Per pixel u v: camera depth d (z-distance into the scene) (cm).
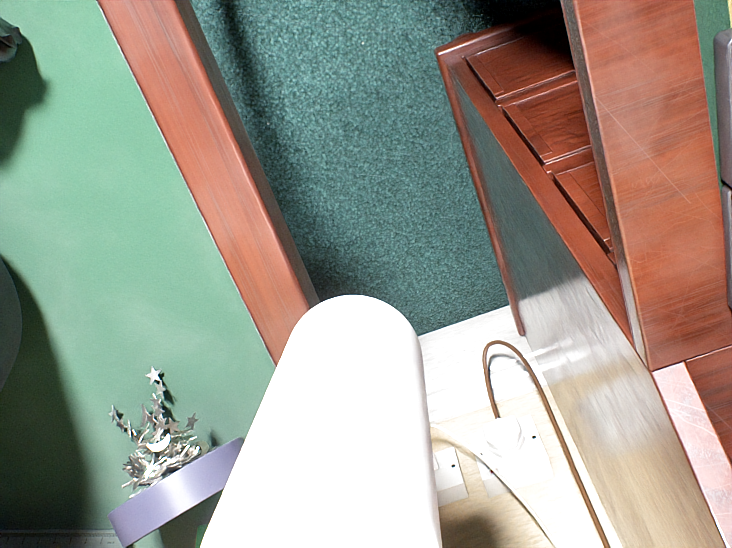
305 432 26.6
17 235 44.8
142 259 46.2
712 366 44.6
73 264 46.0
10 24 39.3
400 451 27.2
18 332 44.2
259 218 45.6
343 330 37.8
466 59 99.0
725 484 41.7
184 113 42.5
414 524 24.0
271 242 46.4
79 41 40.3
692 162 38.7
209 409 51.5
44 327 47.7
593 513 86.2
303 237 123.0
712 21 35.6
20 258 45.5
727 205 39.0
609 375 58.0
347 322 39.1
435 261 127.0
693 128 37.9
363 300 43.4
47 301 46.9
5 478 52.6
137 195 44.4
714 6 35.3
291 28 108.5
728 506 41.3
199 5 106.0
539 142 72.6
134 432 49.2
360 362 33.6
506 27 101.2
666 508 53.3
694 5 35.2
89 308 47.3
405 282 128.3
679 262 41.3
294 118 114.3
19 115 41.8
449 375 122.3
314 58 110.6
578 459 103.3
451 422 116.9
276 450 25.9
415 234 124.5
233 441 47.8
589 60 35.9
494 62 95.0
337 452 25.1
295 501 23.6
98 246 45.6
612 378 57.2
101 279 46.5
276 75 111.2
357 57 111.1
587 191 63.0
